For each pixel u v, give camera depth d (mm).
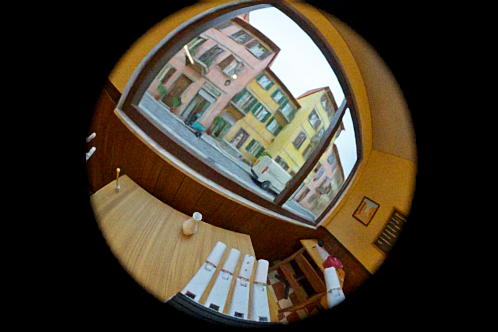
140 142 234
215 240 314
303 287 624
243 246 373
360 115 576
